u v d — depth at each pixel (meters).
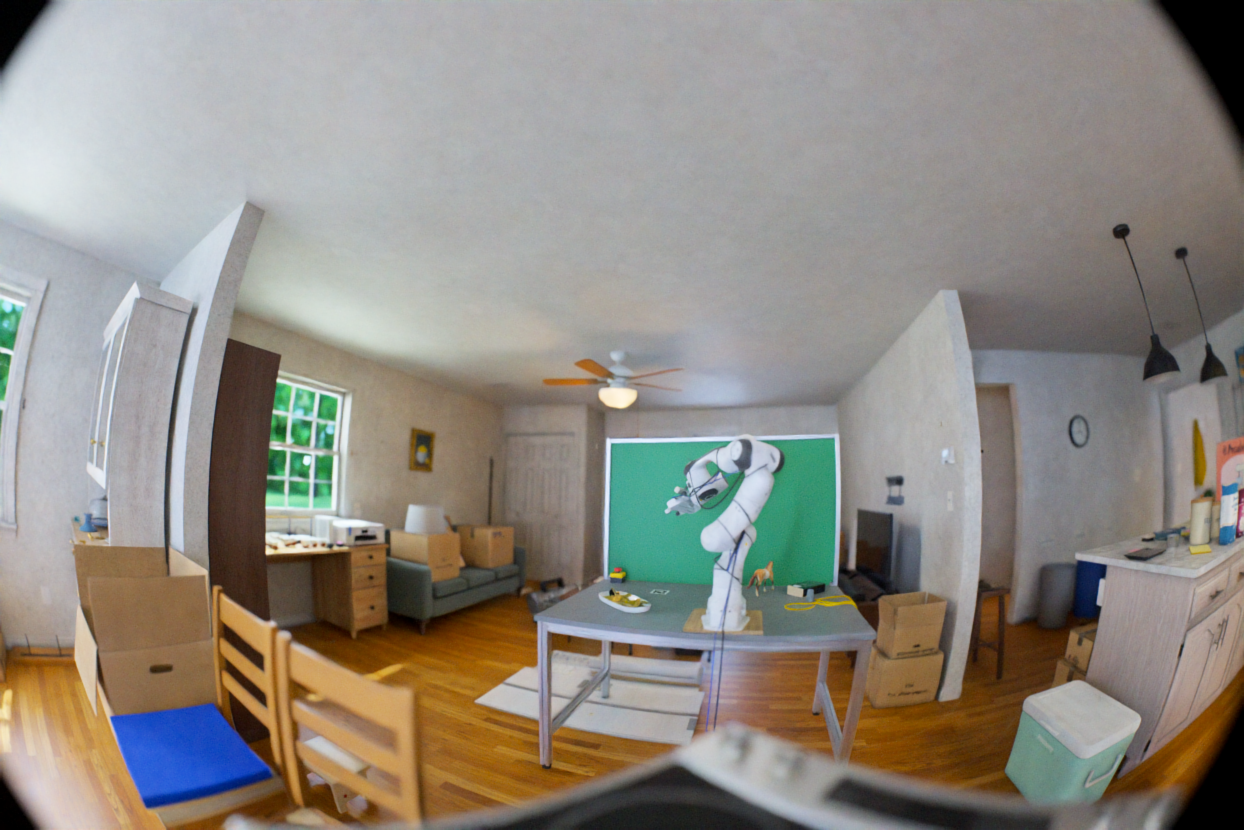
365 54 0.797
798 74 0.893
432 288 2.417
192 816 0.347
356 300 2.507
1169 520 1.584
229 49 0.575
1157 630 0.473
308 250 1.830
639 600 1.821
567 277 2.325
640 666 2.581
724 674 2.628
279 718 0.710
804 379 4.263
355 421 3.647
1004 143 0.849
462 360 3.931
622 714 2.081
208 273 1.329
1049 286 1.613
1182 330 1.211
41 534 0.858
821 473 2.160
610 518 2.506
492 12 0.740
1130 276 1.120
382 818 0.994
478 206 1.647
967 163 1.027
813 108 1.015
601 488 6.329
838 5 0.616
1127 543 0.976
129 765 0.311
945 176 1.139
